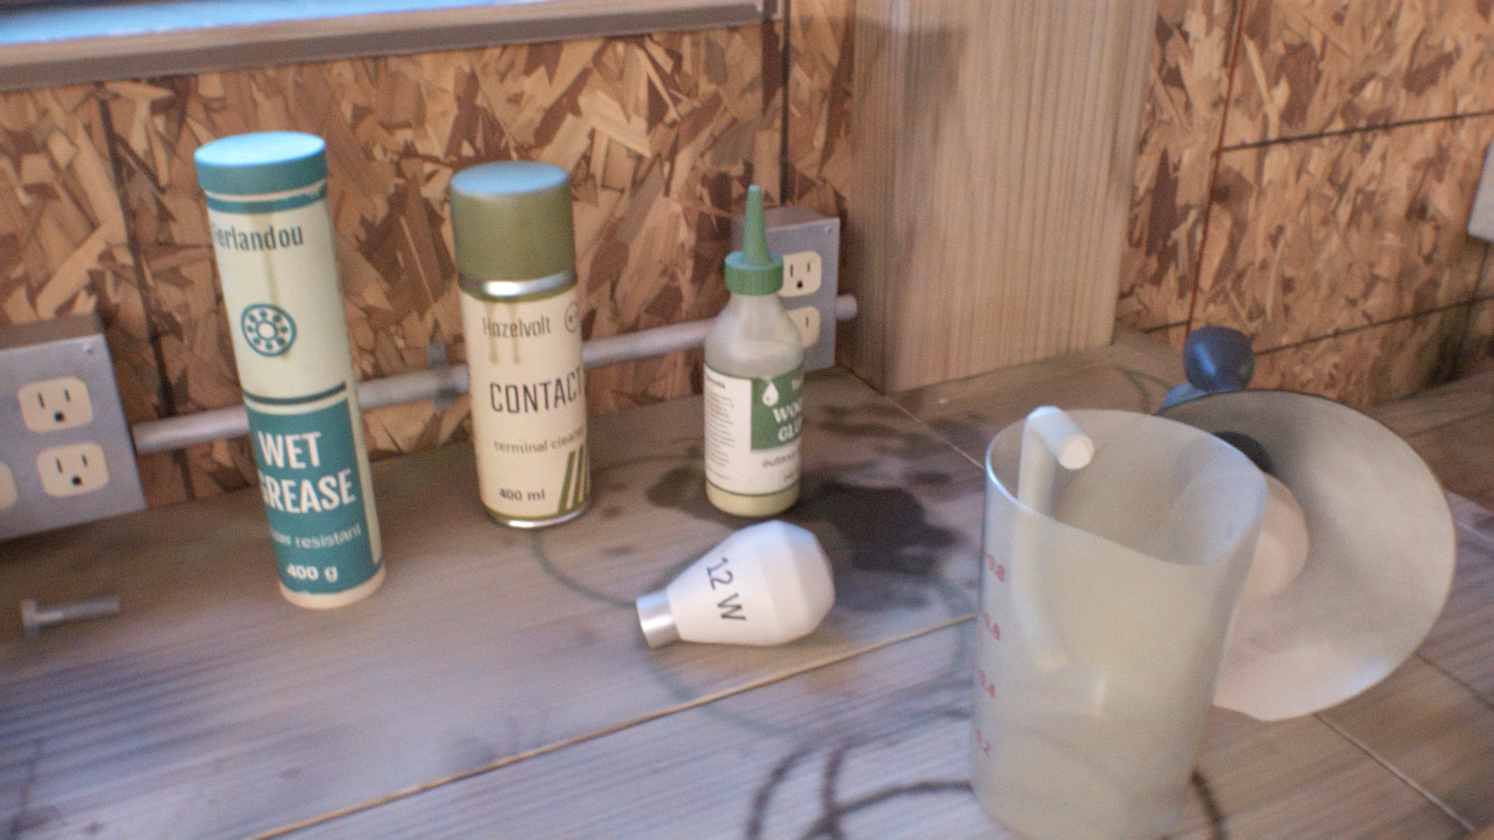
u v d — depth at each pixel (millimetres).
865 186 859
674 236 834
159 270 697
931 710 586
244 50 658
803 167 857
